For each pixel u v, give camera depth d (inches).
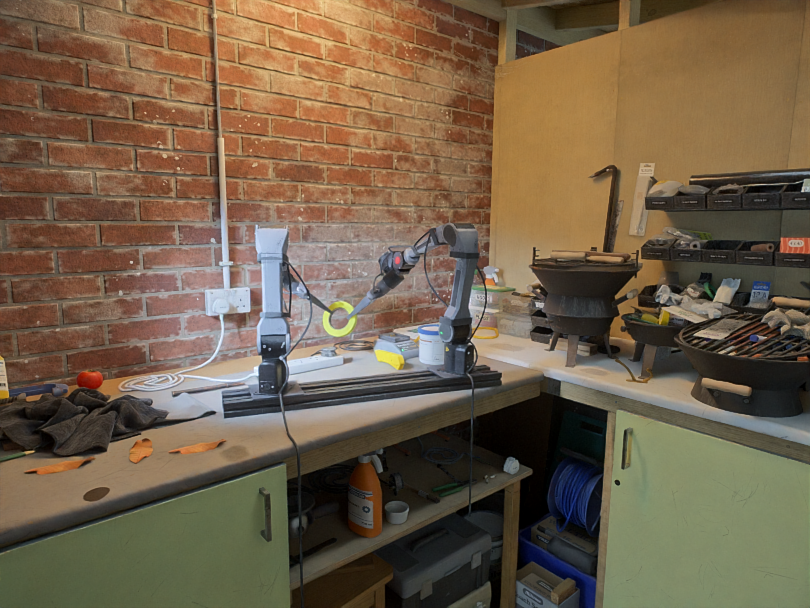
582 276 65.09
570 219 91.08
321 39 76.88
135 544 37.67
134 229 63.90
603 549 65.31
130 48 61.34
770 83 67.37
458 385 60.39
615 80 82.77
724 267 73.39
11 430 43.79
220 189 69.27
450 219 97.96
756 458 50.75
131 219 63.59
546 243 95.25
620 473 61.78
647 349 64.12
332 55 78.23
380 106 84.78
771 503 50.13
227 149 69.92
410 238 92.20
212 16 66.24
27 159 56.40
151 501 38.78
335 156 80.62
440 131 93.64
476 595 69.69
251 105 71.32
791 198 61.71
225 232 70.14
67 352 61.05
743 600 52.81
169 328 67.97
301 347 80.74
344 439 48.84
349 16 79.26
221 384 60.44
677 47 75.42
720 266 73.77
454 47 93.43
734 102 70.62
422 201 92.98
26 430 44.90
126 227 63.31
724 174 70.35
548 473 93.57
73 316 60.92
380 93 84.64
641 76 79.65
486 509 95.44
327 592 55.64
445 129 94.35
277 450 44.59
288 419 51.26
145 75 62.65
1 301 56.44
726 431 53.29
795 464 48.36
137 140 62.95
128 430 47.17
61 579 34.89
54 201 58.42
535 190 96.00
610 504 63.15
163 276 66.72
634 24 81.79
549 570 76.68
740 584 52.89
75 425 46.10
